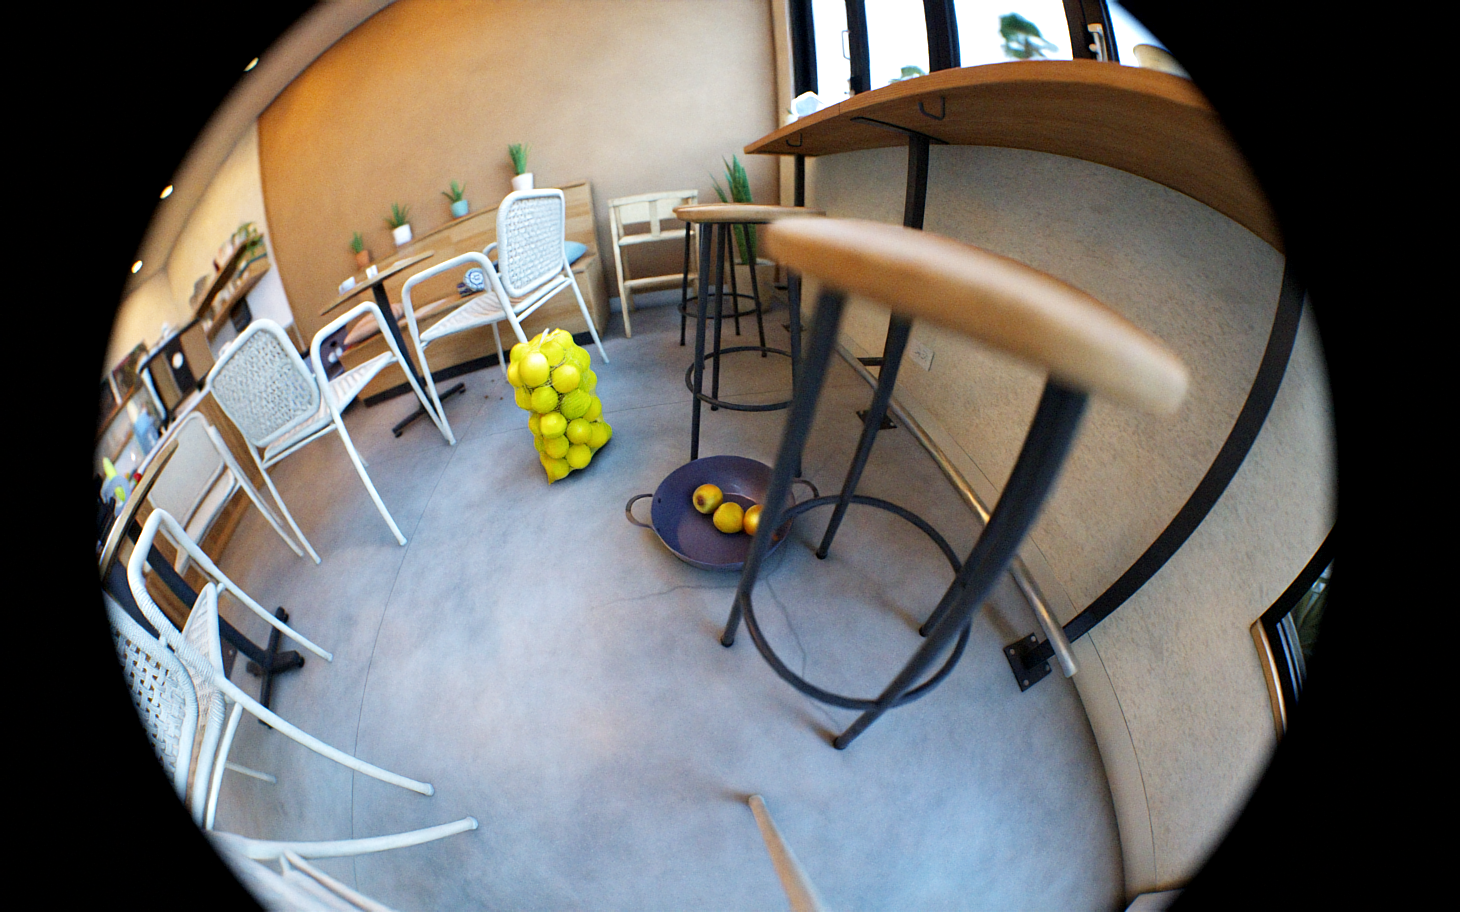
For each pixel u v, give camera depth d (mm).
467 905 202
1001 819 299
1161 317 215
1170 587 243
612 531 857
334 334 1398
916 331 974
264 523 891
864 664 588
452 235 1426
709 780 458
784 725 522
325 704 422
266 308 1086
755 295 1327
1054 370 89
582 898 278
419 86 677
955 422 884
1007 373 649
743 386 1326
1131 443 342
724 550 801
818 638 638
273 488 567
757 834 382
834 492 914
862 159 907
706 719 539
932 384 958
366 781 327
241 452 941
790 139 832
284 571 699
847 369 1414
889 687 325
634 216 1632
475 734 484
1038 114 166
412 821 304
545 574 768
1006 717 446
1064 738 363
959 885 228
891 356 365
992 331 95
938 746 446
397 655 578
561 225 1079
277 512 951
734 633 596
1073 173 258
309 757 292
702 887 312
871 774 436
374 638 598
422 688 533
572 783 443
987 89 174
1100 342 70
